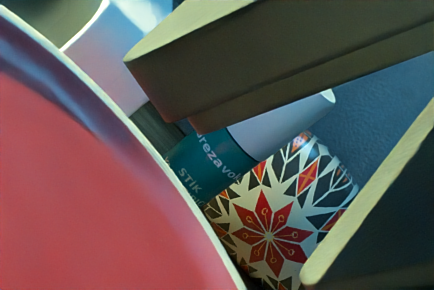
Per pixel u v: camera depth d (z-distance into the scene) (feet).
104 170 0.483
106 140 0.503
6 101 0.452
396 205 0.270
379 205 0.277
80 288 0.405
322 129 1.939
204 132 0.253
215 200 1.374
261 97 0.236
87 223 0.440
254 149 1.165
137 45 0.260
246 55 0.226
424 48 0.206
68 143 0.472
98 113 0.508
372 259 0.253
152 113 1.538
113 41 0.879
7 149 0.427
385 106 1.904
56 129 0.472
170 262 0.477
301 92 0.229
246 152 1.171
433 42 0.204
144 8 0.934
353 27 0.207
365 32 0.206
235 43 0.226
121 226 0.462
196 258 0.498
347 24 0.208
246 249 1.367
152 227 0.485
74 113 0.495
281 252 1.345
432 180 0.270
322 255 0.272
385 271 0.245
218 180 1.186
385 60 0.213
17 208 0.405
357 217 0.278
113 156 0.499
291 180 1.337
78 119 0.495
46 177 0.438
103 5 0.878
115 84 0.893
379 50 0.212
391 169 0.292
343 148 1.941
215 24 0.226
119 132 0.512
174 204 0.511
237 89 0.233
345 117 1.924
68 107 0.494
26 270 0.384
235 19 0.222
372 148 1.931
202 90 0.239
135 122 1.469
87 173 0.468
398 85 1.889
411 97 1.891
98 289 0.415
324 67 0.222
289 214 1.334
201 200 1.203
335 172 1.366
